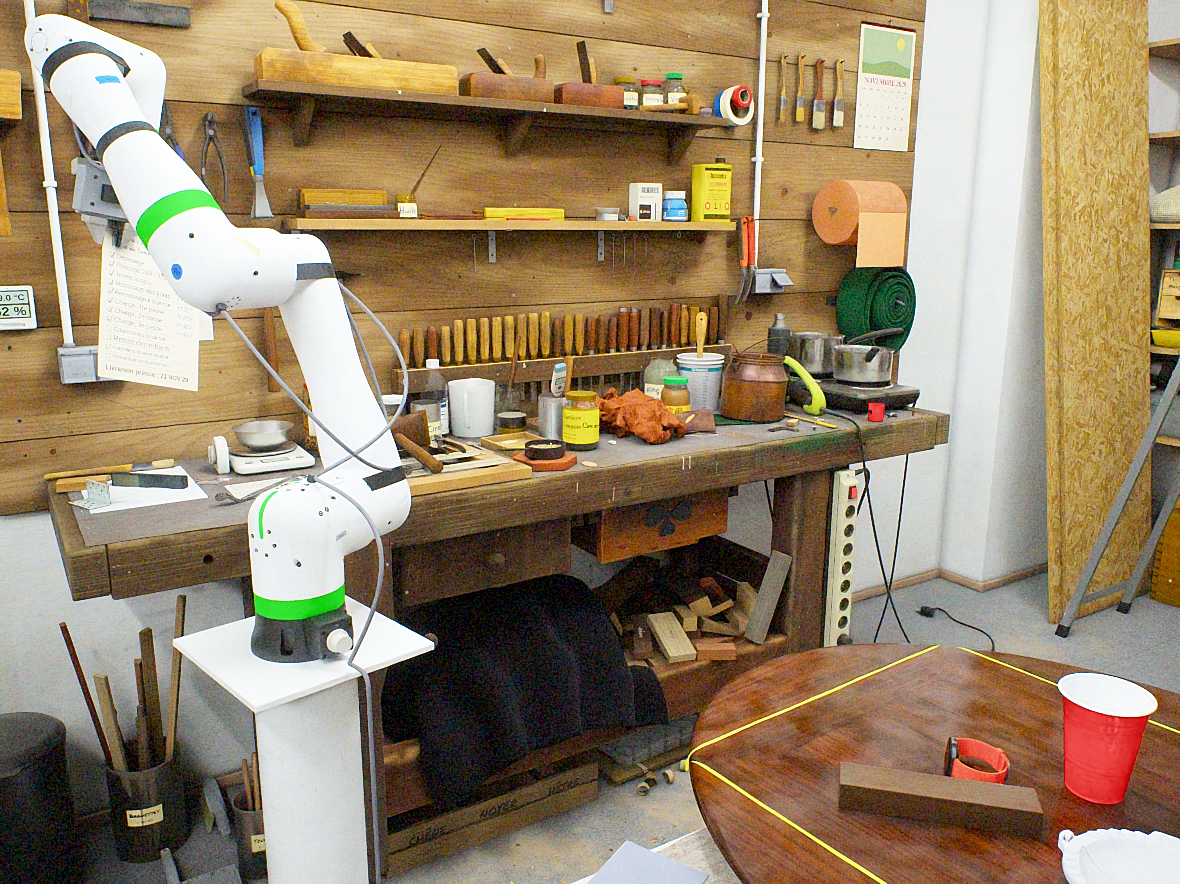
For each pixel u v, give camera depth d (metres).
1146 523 3.700
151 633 2.121
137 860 2.128
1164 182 3.921
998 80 3.443
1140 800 1.027
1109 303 3.477
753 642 2.559
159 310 1.720
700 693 2.454
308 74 2.071
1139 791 1.043
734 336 3.048
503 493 1.995
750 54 2.872
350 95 2.114
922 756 1.112
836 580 2.607
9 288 1.937
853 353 2.763
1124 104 3.459
